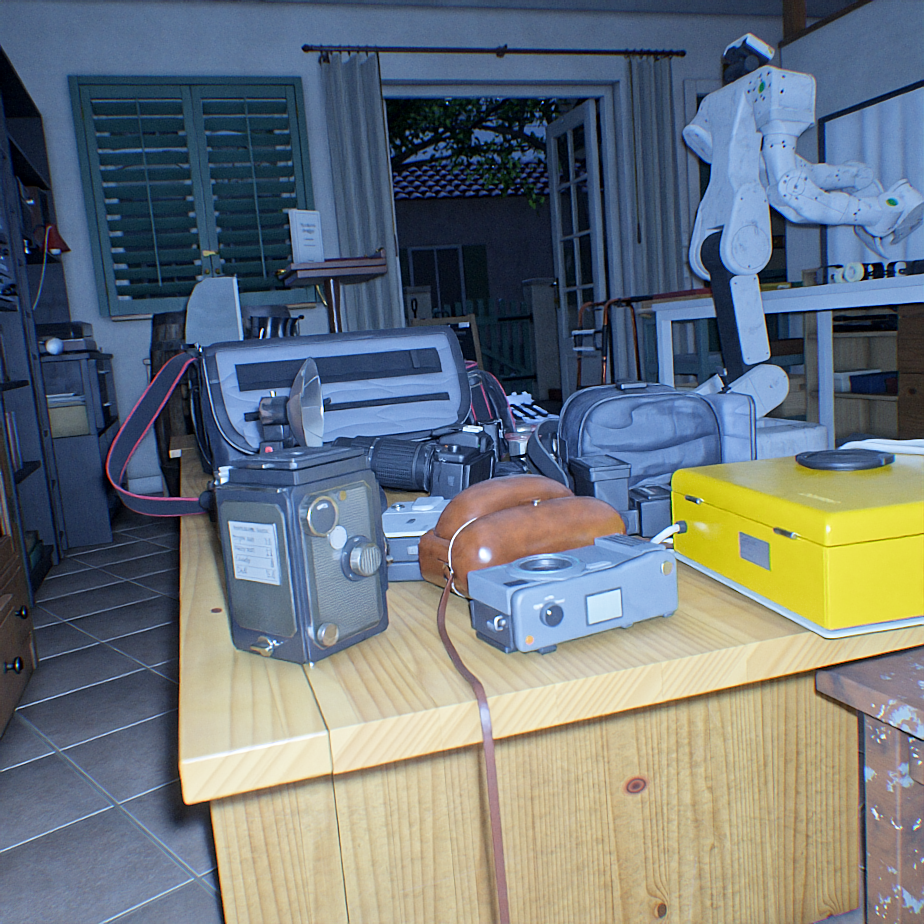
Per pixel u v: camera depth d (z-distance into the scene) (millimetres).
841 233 3674
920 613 671
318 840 866
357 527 729
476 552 785
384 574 758
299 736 578
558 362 9112
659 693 654
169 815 1449
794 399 4346
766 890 1038
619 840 969
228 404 1414
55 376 3918
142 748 1707
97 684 2072
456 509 844
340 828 871
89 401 3601
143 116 4877
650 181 5495
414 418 1481
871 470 806
